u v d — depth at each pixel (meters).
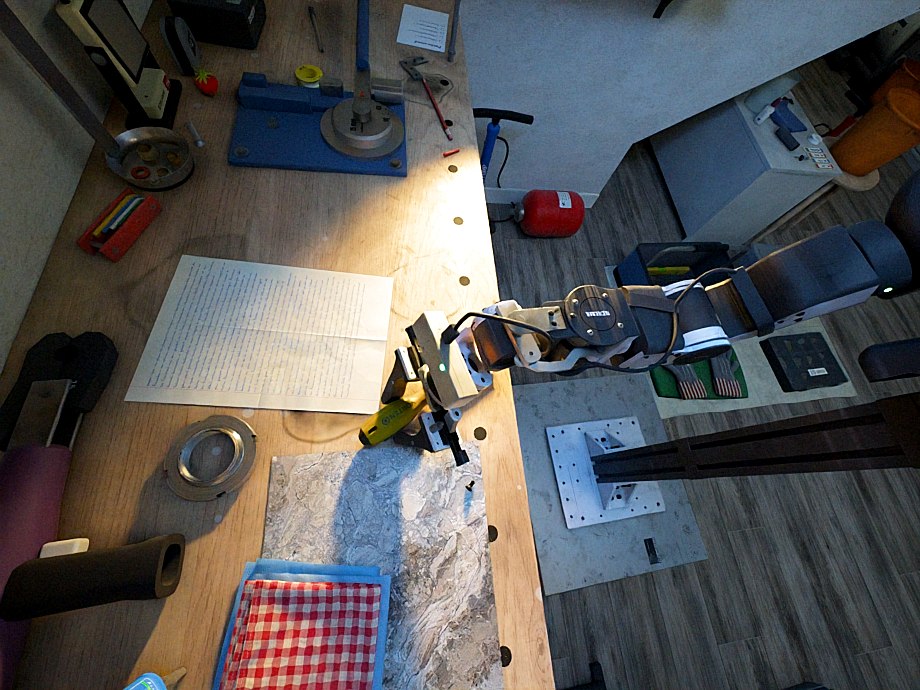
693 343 0.385
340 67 0.733
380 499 0.442
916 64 2.662
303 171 0.616
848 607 1.319
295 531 0.414
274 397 0.467
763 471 0.465
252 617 0.366
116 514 0.393
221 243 0.539
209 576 0.387
